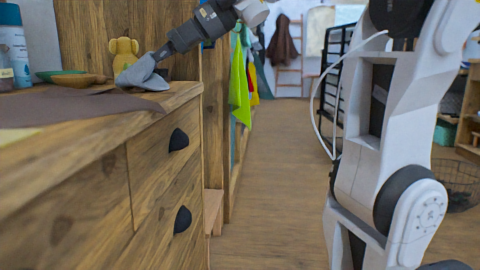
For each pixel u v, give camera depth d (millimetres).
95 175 356
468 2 414
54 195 287
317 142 2913
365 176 521
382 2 489
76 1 878
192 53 880
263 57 5023
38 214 267
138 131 444
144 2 858
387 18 486
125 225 437
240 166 2105
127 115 425
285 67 5554
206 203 1299
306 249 1346
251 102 2575
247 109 1397
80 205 328
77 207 323
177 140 637
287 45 5213
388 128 470
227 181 1484
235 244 1380
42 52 858
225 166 1465
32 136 320
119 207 417
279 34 5243
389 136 475
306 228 1506
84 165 315
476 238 1426
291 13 5307
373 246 520
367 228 576
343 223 592
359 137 566
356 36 549
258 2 671
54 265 289
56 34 913
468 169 2260
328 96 2731
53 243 287
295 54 5317
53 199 285
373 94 555
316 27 5182
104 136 351
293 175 2146
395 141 483
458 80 3147
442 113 2773
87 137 321
